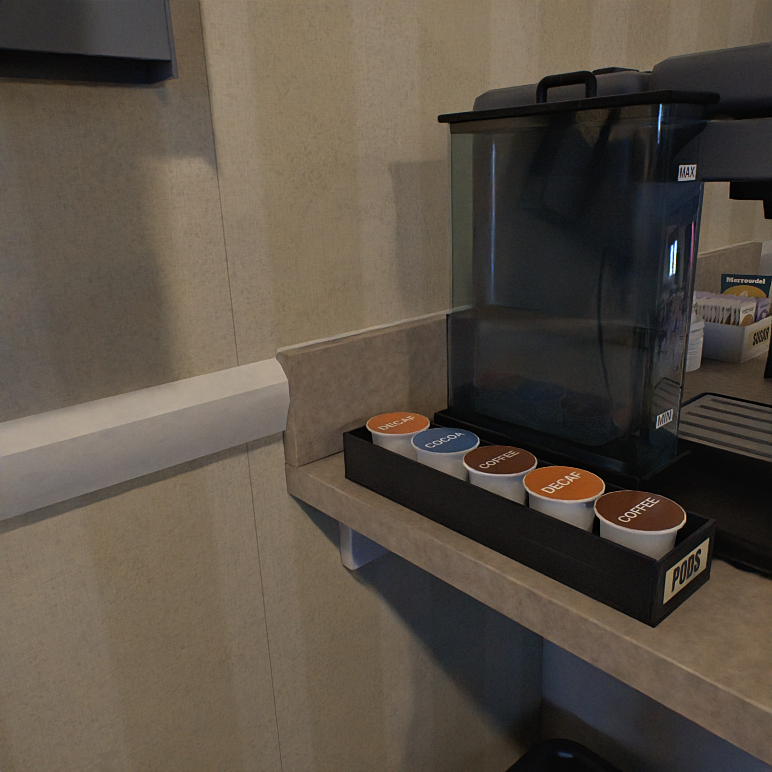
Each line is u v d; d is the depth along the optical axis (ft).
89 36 1.289
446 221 2.194
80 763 1.725
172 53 1.394
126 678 1.763
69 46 1.270
